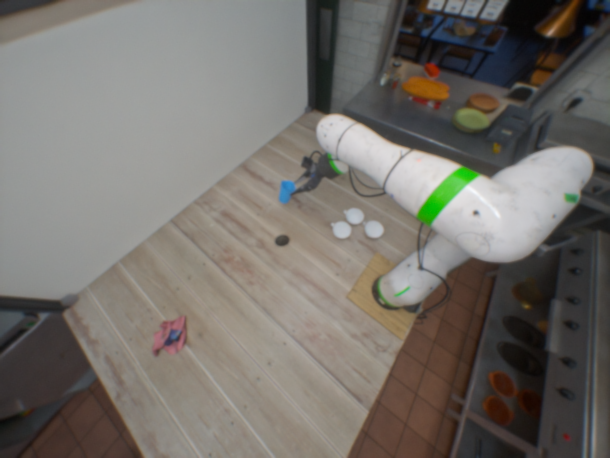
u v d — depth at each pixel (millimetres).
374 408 1378
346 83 1865
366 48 1567
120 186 800
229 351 781
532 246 281
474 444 1150
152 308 864
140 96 694
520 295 1454
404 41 2922
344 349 773
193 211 1095
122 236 920
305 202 1102
